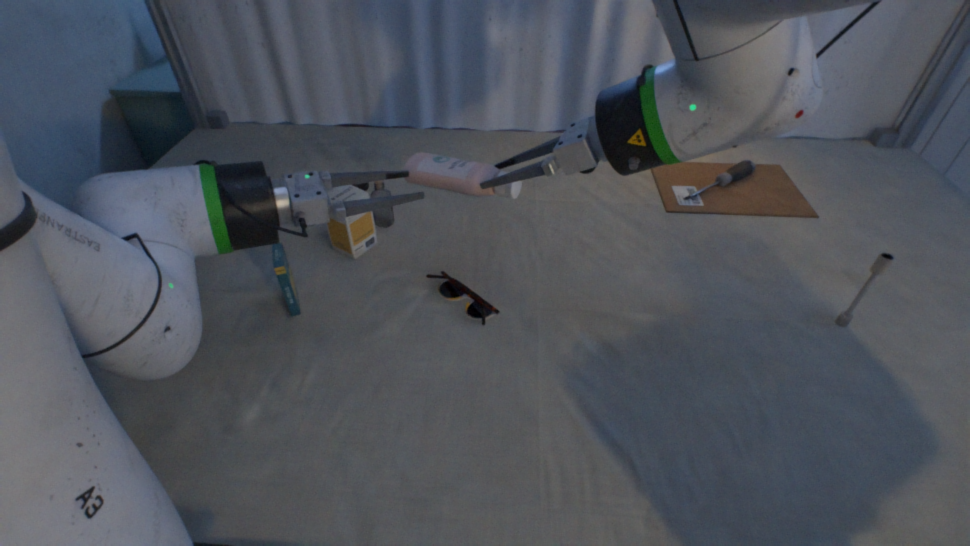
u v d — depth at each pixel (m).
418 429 0.658
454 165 0.695
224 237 0.553
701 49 0.428
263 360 0.748
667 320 0.802
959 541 0.552
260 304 0.837
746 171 1.098
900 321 0.796
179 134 1.749
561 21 1.147
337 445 0.642
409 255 0.932
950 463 0.619
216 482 0.607
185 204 0.526
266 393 0.703
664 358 0.744
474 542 0.553
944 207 1.034
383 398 0.695
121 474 0.207
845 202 1.051
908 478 0.605
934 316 0.804
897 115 1.219
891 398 0.689
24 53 1.396
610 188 1.102
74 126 1.559
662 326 0.792
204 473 0.616
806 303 0.828
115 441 0.208
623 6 1.116
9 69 1.359
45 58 1.457
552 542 0.552
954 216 1.009
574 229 0.989
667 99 0.485
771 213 1.017
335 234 0.911
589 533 0.559
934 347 0.756
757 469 0.614
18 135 1.391
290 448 0.640
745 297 0.840
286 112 1.357
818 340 0.768
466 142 1.274
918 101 1.159
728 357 0.744
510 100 1.278
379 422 0.666
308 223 0.605
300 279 0.884
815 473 0.610
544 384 0.710
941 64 1.103
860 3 0.322
